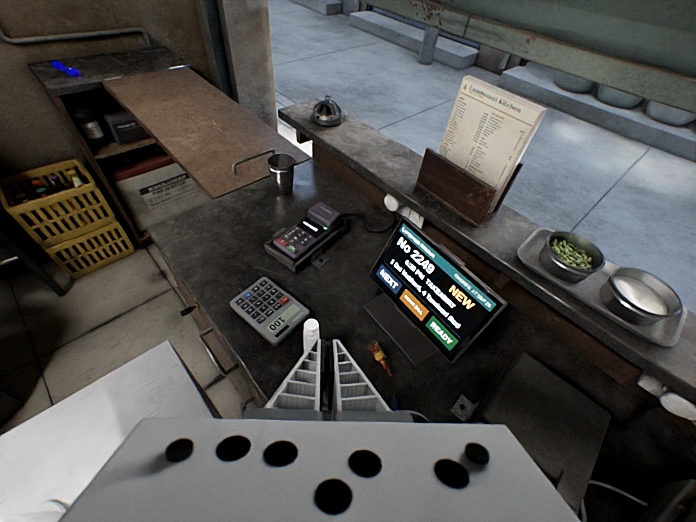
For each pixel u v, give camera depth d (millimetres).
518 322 738
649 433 605
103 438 508
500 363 670
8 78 1393
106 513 66
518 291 738
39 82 1457
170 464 78
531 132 528
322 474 78
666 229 2460
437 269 618
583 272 533
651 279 531
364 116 3280
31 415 1352
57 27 1399
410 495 74
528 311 744
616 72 554
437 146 3005
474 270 806
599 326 511
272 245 811
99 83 1361
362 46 4689
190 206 2060
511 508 73
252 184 989
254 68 1747
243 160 1005
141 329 1624
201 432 88
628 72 544
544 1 600
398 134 3094
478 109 576
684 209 2643
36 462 485
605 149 3212
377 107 3436
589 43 577
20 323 1601
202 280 748
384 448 87
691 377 467
